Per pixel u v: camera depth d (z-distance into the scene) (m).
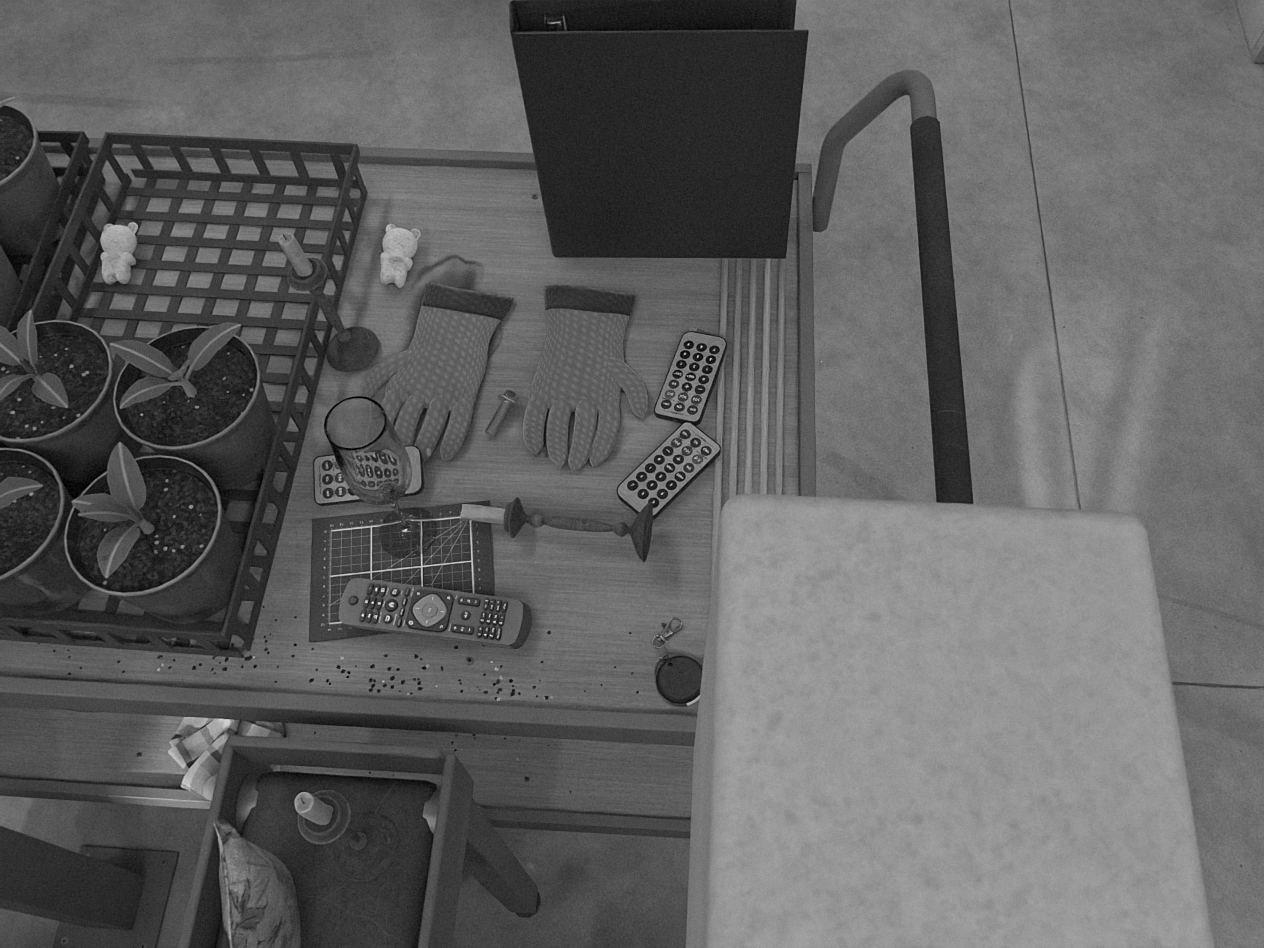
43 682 1.021
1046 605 0.339
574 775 1.487
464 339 1.198
